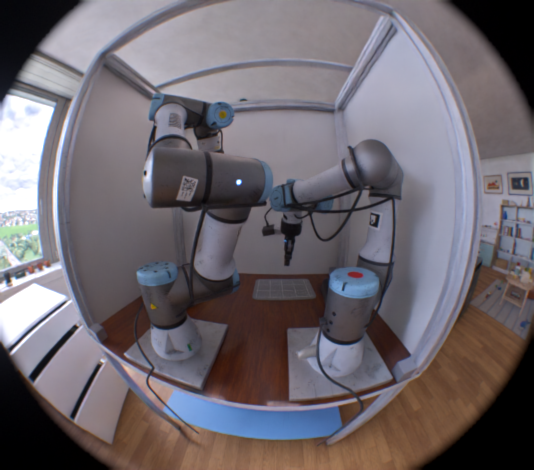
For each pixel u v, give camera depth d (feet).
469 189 0.361
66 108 1.822
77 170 0.771
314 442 0.948
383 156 0.619
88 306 0.759
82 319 0.661
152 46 1.952
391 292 1.174
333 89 4.716
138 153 1.585
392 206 0.822
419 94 0.590
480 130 2.359
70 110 0.461
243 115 2.339
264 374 0.812
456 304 0.399
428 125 0.630
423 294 0.762
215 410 1.376
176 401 1.366
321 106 2.096
